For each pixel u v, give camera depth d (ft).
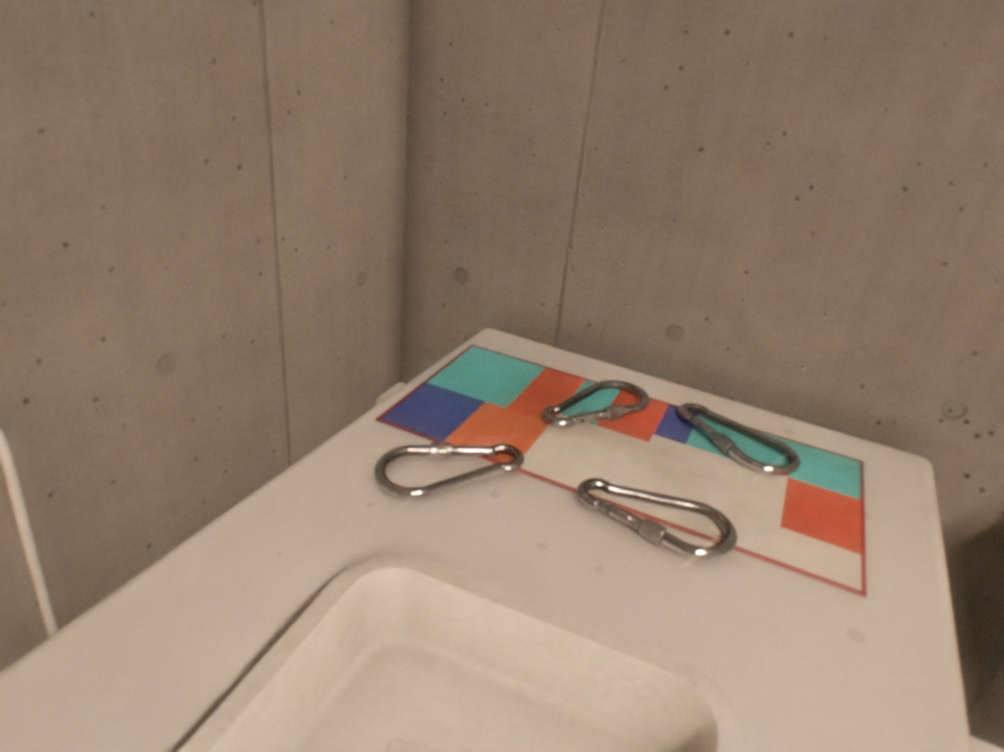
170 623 1.446
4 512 1.805
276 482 1.890
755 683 1.447
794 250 2.421
